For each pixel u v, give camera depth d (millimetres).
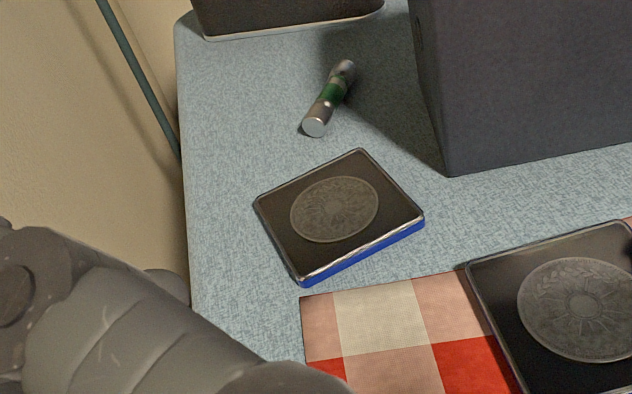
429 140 253
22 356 57
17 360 57
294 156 271
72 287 58
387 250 212
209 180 275
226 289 219
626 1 179
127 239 389
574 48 190
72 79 391
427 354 175
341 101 290
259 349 194
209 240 242
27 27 343
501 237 202
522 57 192
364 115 281
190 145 304
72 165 339
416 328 182
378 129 269
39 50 350
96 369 52
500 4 180
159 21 645
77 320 56
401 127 266
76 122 370
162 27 650
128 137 478
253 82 336
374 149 259
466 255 201
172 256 486
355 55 328
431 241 210
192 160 292
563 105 206
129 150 468
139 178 469
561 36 187
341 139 271
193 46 399
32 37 346
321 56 338
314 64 333
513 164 225
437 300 188
